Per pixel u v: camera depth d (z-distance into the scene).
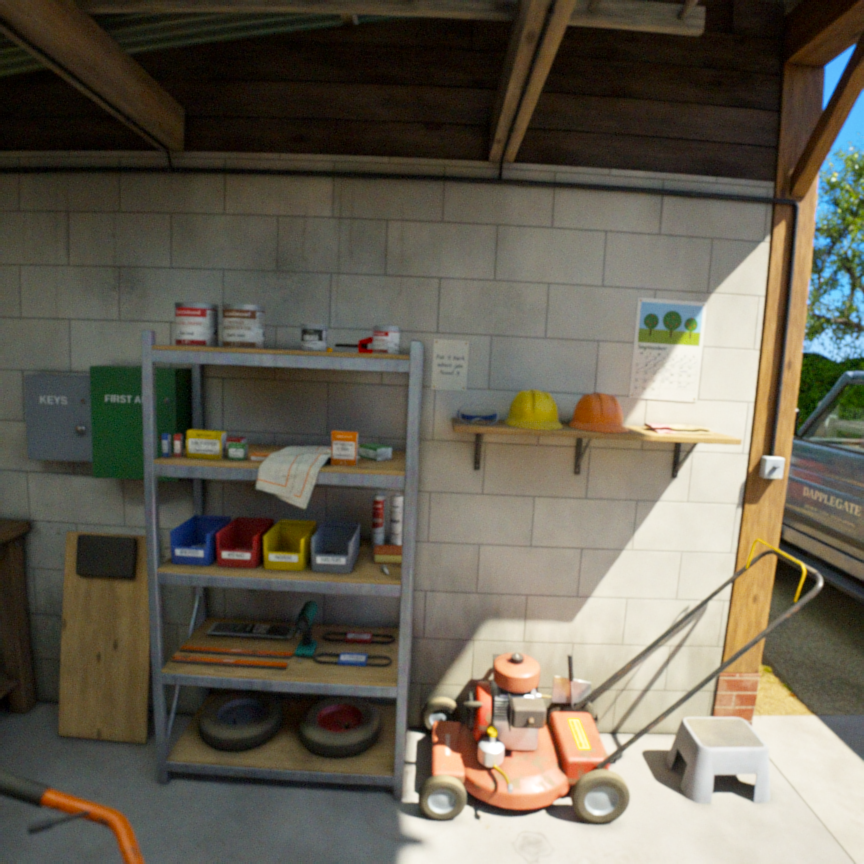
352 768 2.136
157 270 2.327
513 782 2.073
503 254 2.319
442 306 2.346
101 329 2.358
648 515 2.460
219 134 2.268
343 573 2.072
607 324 2.355
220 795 2.102
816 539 3.963
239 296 2.341
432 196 2.289
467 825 2.027
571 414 2.403
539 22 1.293
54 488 2.447
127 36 2.273
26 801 0.850
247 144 2.273
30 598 2.514
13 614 2.409
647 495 2.448
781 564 4.372
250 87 2.244
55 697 2.579
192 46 2.262
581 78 2.239
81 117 2.256
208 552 2.061
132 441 2.266
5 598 2.399
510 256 2.320
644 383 2.384
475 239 2.311
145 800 2.044
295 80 2.243
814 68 2.212
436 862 1.860
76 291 2.337
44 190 2.283
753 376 2.382
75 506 2.457
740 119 2.257
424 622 2.524
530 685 2.173
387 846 1.917
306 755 2.193
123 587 2.380
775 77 2.233
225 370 2.380
